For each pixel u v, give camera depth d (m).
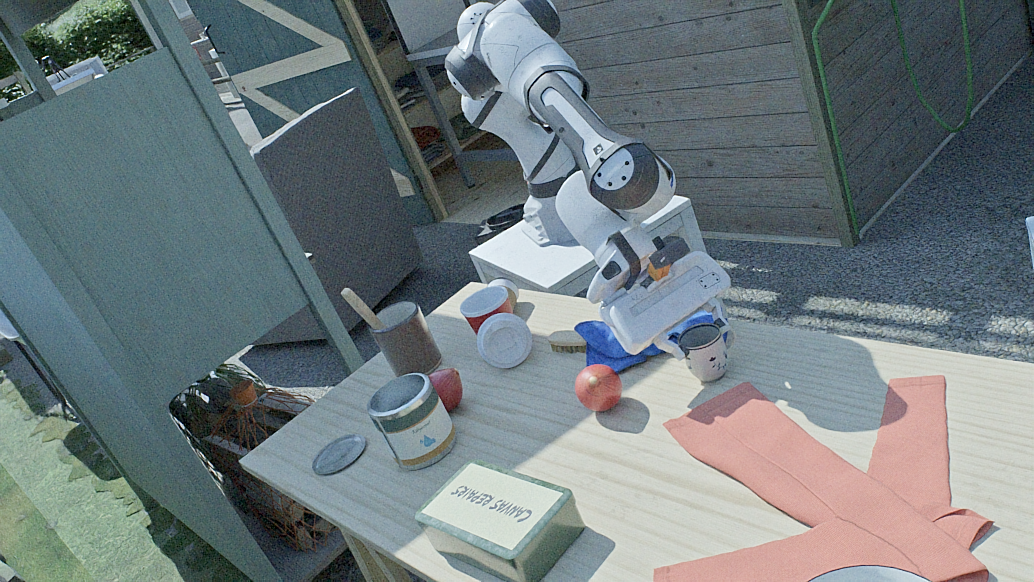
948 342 2.371
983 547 0.880
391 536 1.256
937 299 2.552
